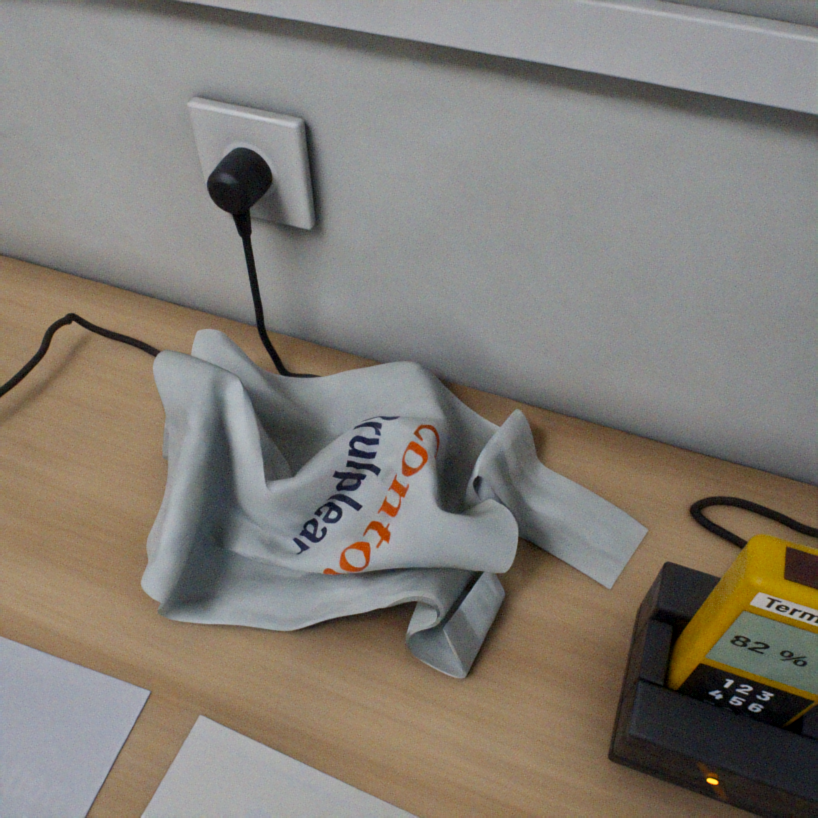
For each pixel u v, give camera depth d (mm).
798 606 305
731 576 335
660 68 361
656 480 553
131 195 594
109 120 542
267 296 626
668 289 476
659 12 343
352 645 472
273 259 589
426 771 425
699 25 340
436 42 392
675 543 519
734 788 385
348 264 563
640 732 382
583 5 352
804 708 367
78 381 613
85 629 478
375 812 410
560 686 456
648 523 529
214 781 420
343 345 637
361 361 628
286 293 614
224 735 436
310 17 407
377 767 426
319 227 546
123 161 568
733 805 404
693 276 462
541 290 514
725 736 380
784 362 484
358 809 411
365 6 391
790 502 541
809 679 344
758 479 554
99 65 507
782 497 544
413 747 433
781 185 399
